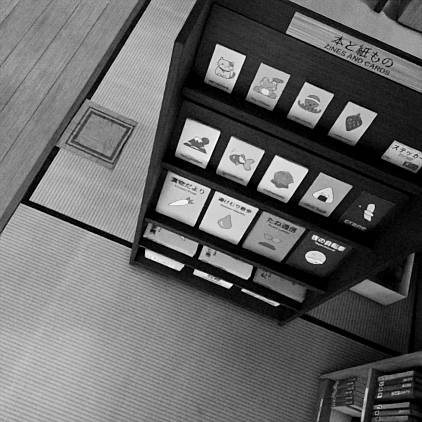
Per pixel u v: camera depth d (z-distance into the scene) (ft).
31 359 5.840
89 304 6.271
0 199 6.606
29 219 6.578
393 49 3.225
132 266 6.617
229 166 4.486
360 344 6.872
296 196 4.595
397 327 7.117
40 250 6.430
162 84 8.077
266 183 4.515
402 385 4.754
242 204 4.913
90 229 6.707
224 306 6.665
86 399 5.786
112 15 8.483
